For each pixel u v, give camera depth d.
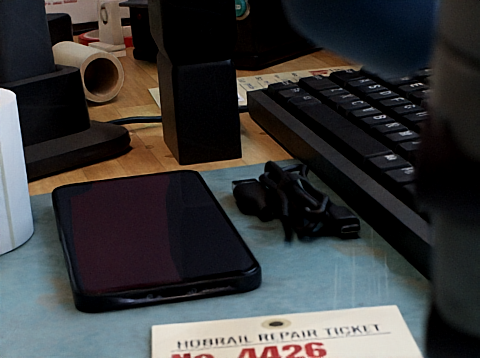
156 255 0.475
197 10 0.607
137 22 0.908
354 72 0.708
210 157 0.638
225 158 0.640
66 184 0.575
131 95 0.816
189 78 0.620
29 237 0.535
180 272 0.456
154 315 0.440
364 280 0.455
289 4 0.174
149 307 0.448
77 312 0.450
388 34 0.171
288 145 0.638
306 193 0.515
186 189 0.552
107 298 0.445
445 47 0.140
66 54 0.800
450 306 0.167
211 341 0.409
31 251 0.520
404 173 0.512
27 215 0.533
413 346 0.392
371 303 0.434
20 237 0.526
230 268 0.456
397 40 0.172
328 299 0.441
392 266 0.466
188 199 0.538
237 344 0.405
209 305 0.445
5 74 0.636
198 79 0.621
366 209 0.513
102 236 0.501
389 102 0.629
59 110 0.648
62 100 0.648
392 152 0.547
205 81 0.622
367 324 0.412
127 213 0.527
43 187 0.622
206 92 0.625
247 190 0.545
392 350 0.390
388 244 0.490
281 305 0.439
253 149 0.656
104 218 0.523
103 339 0.424
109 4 0.944
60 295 0.468
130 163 0.651
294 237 0.508
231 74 0.623
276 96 0.698
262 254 0.491
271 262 0.482
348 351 0.392
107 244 0.492
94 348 0.417
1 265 0.506
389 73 0.178
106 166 0.650
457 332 0.172
